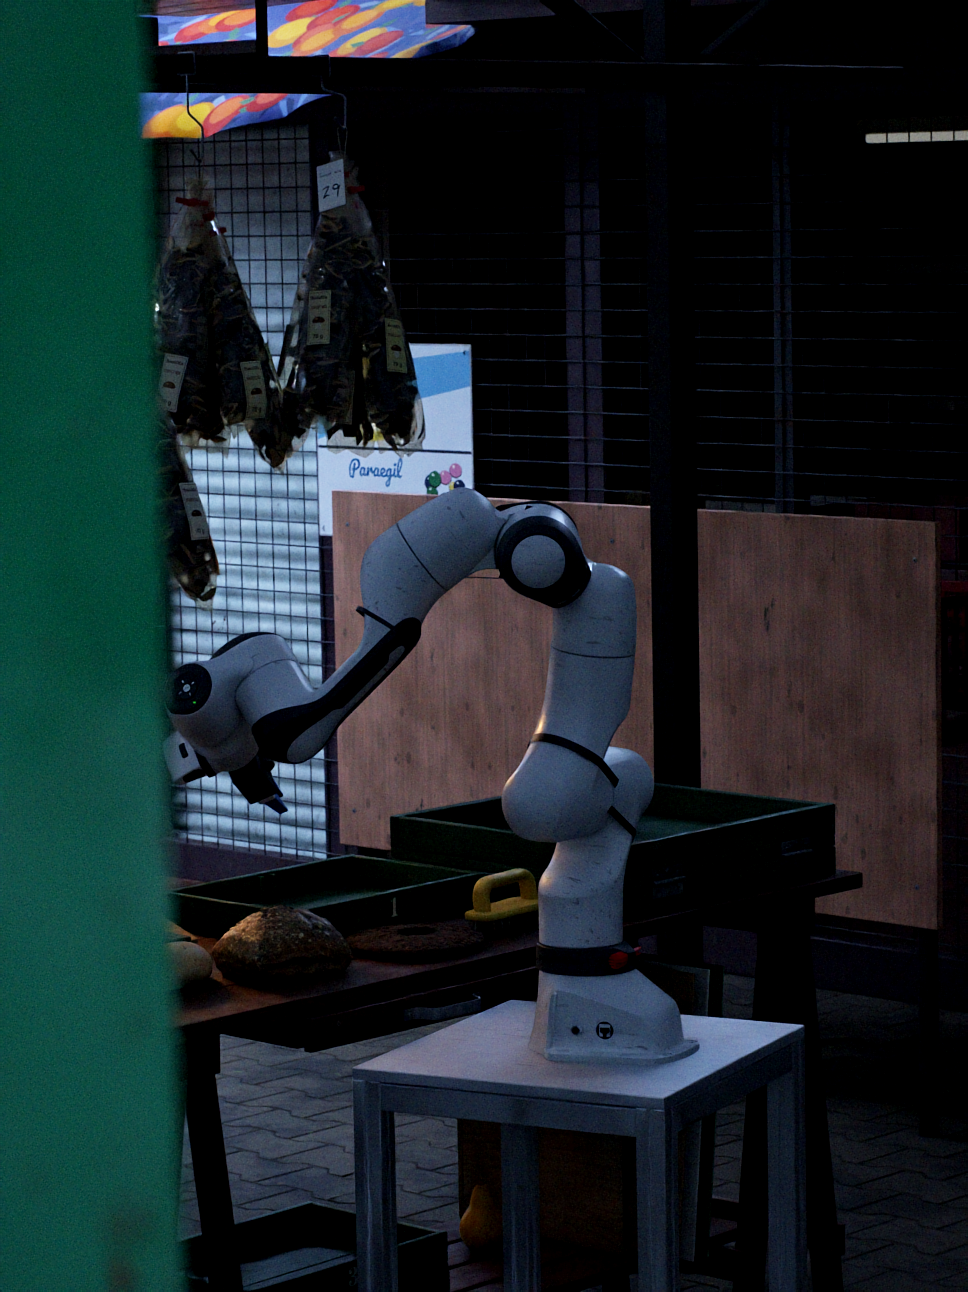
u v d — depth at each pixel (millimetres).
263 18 7267
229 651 4961
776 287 8895
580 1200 5866
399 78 6353
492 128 10081
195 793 10623
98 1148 508
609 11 8279
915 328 10596
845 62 8692
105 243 499
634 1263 5791
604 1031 4975
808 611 7636
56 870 500
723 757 7828
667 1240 4776
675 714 6609
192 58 5530
